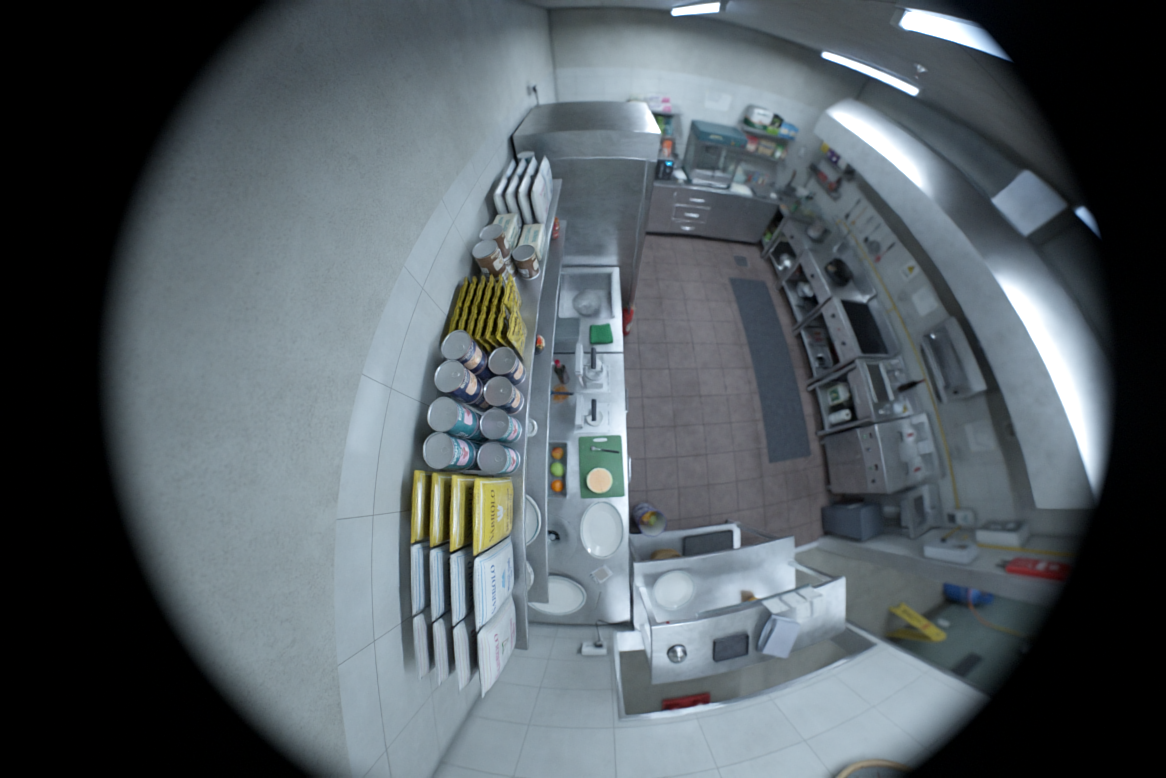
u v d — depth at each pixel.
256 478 0.184
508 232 0.909
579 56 1.632
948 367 1.252
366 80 0.260
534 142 1.107
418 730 0.258
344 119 0.256
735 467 2.315
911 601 1.500
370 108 0.299
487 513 0.486
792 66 1.464
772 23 0.751
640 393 2.600
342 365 0.369
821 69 1.396
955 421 1.208
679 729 0.422
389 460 0.483
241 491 0.160
